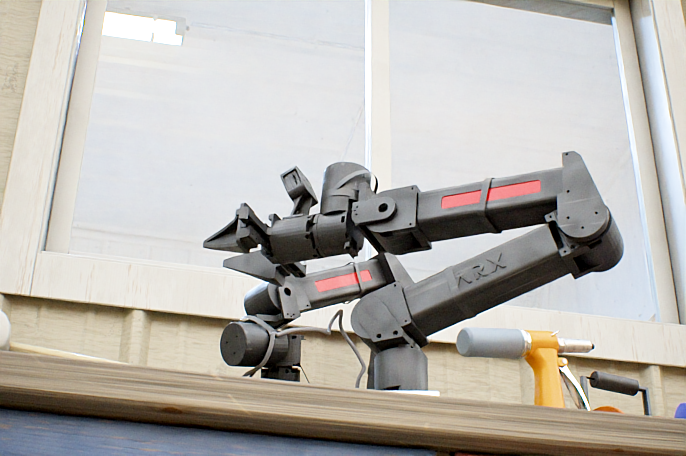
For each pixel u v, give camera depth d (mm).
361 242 1543
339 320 1919
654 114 2577
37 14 2306
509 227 1454
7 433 1223
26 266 1994
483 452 1339
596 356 2143
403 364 1371
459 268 1405
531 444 1319
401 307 1404
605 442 1329
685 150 2452
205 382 1264
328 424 1274
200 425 1280
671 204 2443
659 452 1341
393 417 1290
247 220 1518
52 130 2145
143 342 1982
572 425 1332
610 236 1356
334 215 1521
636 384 1927
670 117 2500
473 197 1449
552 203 1404
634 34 2735
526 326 2145
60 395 1224
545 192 1409
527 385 2098
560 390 1746
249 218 1514
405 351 1380
